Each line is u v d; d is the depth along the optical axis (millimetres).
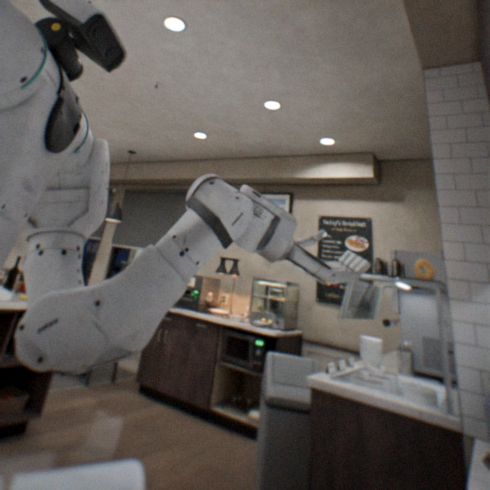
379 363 2458
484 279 1535
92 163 644
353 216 4262
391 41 2392
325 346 3813
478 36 1771
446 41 1837
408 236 3884
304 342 3929
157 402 3871
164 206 5789
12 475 2261
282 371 2386
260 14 2341
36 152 452
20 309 2824
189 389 3740
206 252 573
